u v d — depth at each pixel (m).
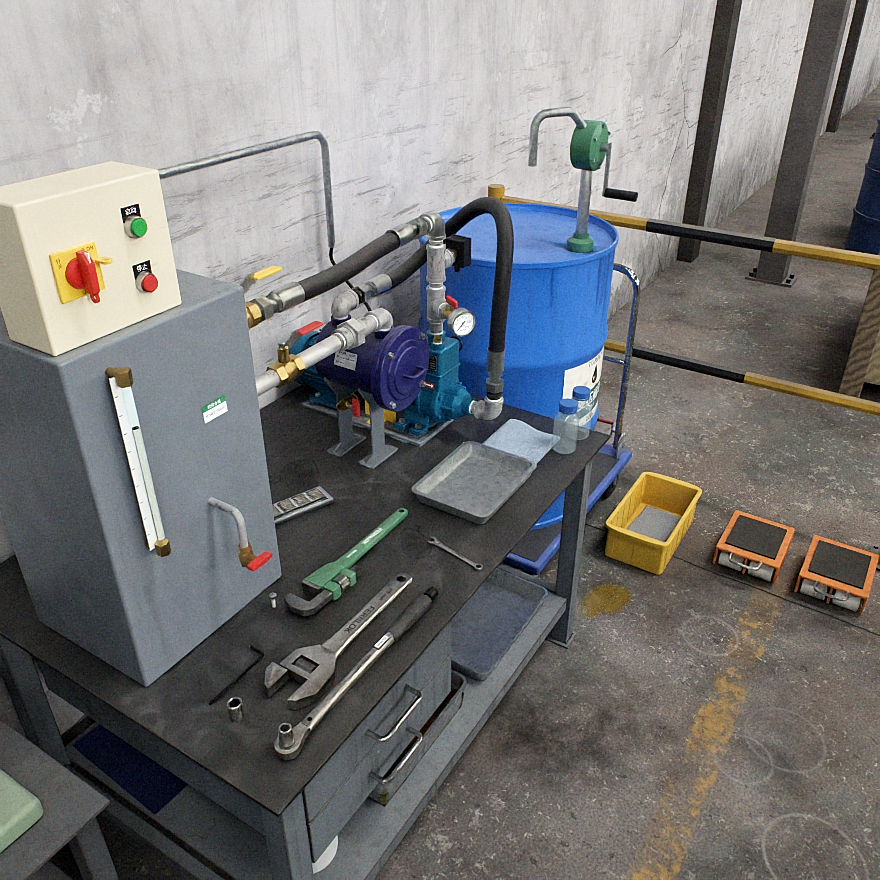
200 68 1.734
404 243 1.719
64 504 1.215
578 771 2.025
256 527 1.489
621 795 1.967
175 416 1.241
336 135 2.163
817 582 2.486
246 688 1.361
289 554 1.662
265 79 1.898
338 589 1.536
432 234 1.829
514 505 1.810
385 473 1.920
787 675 2.293
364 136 2.264
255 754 1.249
